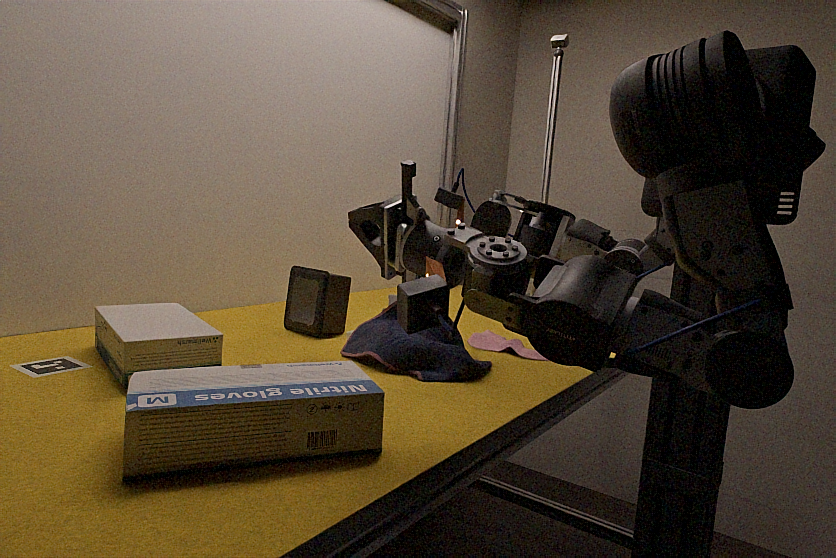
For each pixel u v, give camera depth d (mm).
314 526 466
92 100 1005
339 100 1480
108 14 1009
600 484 2313
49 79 949
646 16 2104
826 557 1919
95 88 1007
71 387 739
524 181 2402
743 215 456
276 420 560
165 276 1156
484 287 527
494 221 929
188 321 853
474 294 527
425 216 603
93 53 997
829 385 1880
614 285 517
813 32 1842
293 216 1405
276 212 1361
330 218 1509
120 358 746
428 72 1770
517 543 1922
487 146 2273
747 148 447
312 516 480
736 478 2045
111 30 1016
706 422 626
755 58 560
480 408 763
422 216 599
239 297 1307
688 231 470
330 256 1528
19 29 909
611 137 2198
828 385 1881
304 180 1419
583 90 2244
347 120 1513
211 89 1184
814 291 1884
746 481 2029
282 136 1347
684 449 642
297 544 441
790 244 1910
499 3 2203
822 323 1878
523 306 508
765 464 1993
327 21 1413
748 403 438
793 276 1911
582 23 2230
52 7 941
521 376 922
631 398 2222
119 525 451
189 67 1140
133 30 1046
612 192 2209
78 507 473
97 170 1026
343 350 967
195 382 591
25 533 435
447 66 1847
